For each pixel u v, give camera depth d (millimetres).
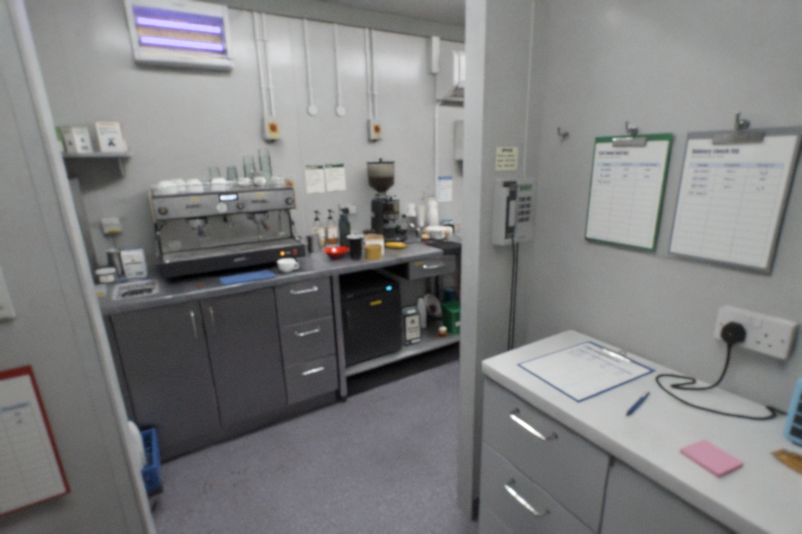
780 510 709
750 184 948
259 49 2532
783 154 890
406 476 1991
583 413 984
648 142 1124
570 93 1317
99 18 2133
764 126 922
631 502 893
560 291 1481
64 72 2110
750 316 973
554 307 1517
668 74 1068
